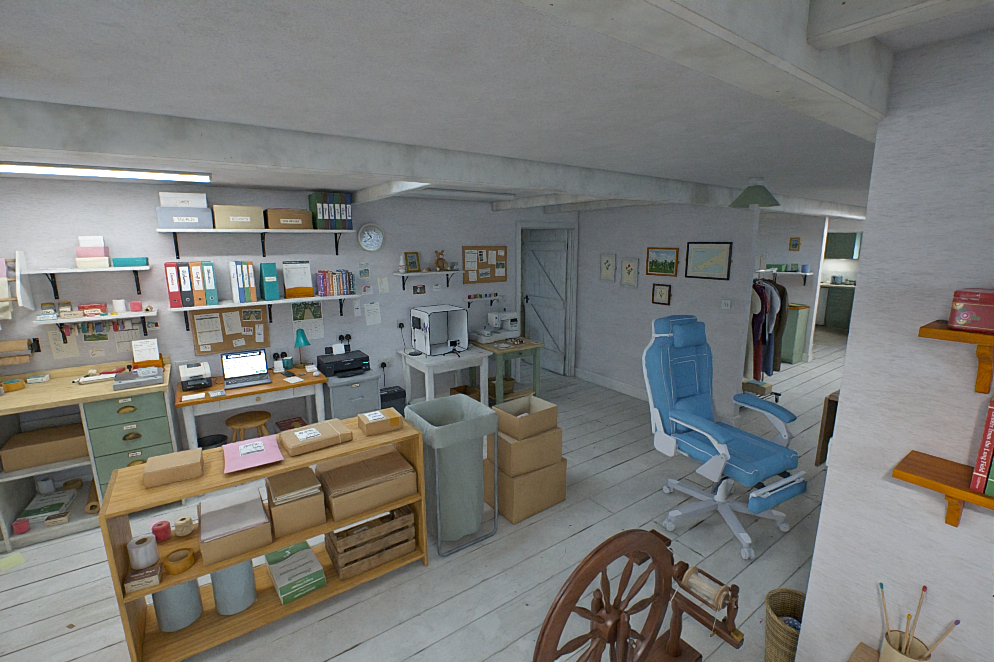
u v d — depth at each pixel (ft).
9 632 6.628
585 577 3.730
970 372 3.206
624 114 5.071
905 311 3.480
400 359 14.905
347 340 13.770
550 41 3.211
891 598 3.752
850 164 8.199
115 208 10.125
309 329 13.052
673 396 9.637
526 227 17.135
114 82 3.888
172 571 5.936
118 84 3.939
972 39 2.990
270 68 3.659
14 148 4.289
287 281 11.941
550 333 20.375
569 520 9.549
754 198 9.787
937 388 3.370
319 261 12.930
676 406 9.626
